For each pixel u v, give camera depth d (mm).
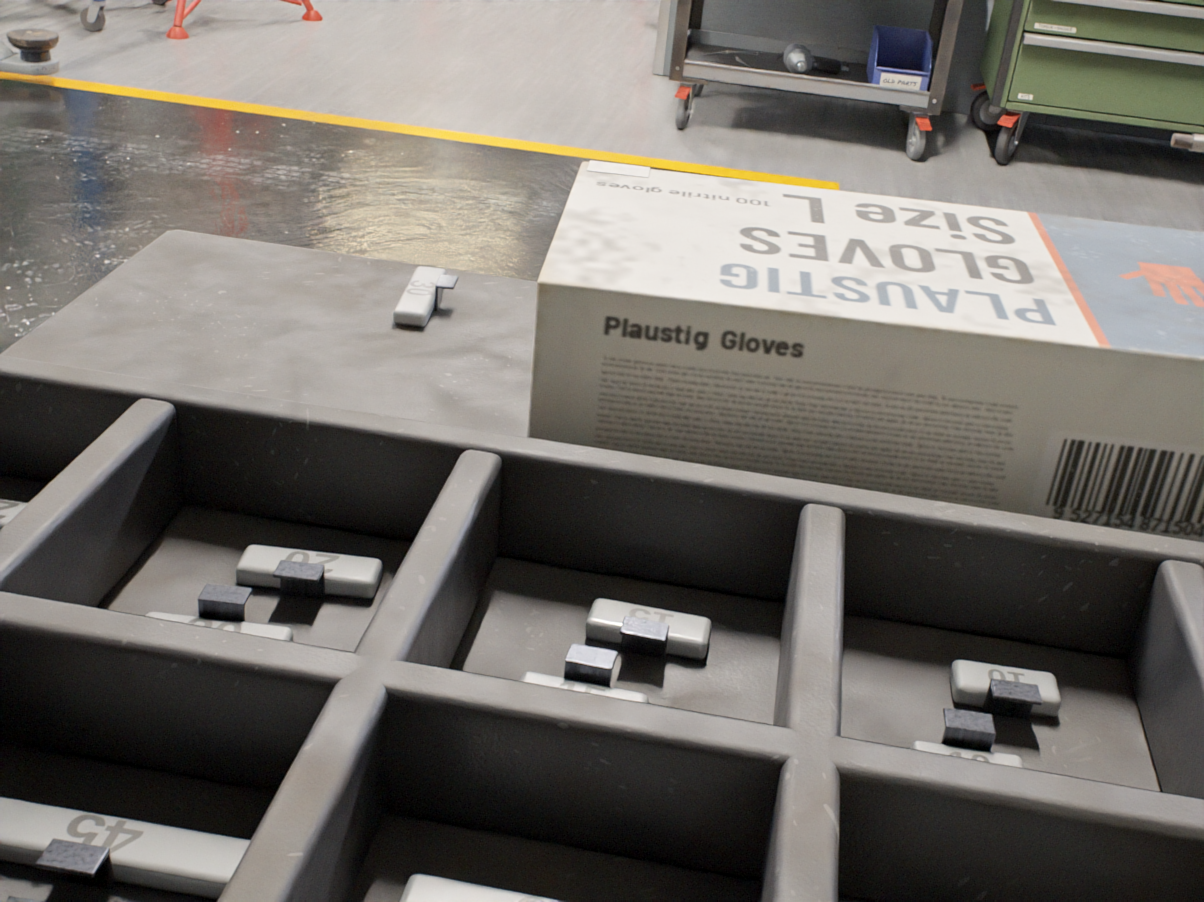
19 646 293
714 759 278
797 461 416
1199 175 3873
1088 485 411
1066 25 3569
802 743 280
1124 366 392
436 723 285
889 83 3763
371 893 281
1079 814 271
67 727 302
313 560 373
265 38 4288
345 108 3689
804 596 327
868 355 397
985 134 4055
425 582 317
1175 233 488
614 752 281
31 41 3524
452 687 285
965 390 400
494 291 565
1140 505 413
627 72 4326
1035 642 377
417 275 555
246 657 288
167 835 282
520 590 380
